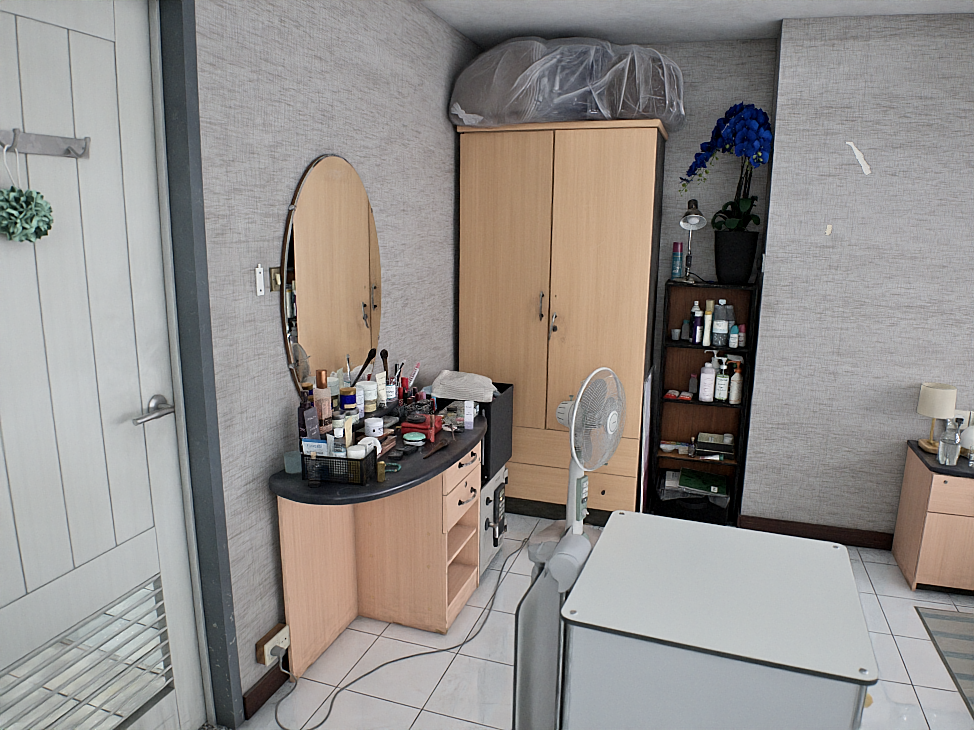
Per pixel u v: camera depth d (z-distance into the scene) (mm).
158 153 1608
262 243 1900
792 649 941
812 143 2864
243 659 1948
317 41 2066
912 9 2592
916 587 2722
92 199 1459
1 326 1282
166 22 1546
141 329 1618
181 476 1778
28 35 1275
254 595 1981
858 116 2787
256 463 1950
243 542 1916
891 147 2768
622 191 2971
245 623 1948
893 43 2692
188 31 1552
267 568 2035
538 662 1250
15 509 1336
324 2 2081
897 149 2763
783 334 3050
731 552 1232
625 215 2986
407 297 2840
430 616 2421
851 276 2913
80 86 1401
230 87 1717
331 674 2187
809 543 1266
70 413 1449
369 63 2380
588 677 1047
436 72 2935
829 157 2853
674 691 998
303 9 1981
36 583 1390
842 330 2966
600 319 3110
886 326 2904
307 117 2053
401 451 2186
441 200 3104
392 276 2693
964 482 2556
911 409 2932
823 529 3137
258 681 2016
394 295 2723
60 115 1363
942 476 2578
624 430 3172
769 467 3180
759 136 2947
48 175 1351
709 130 3282
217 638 1868
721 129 3023
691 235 3404
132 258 1575
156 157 1612
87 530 1511
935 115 2693
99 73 1443
